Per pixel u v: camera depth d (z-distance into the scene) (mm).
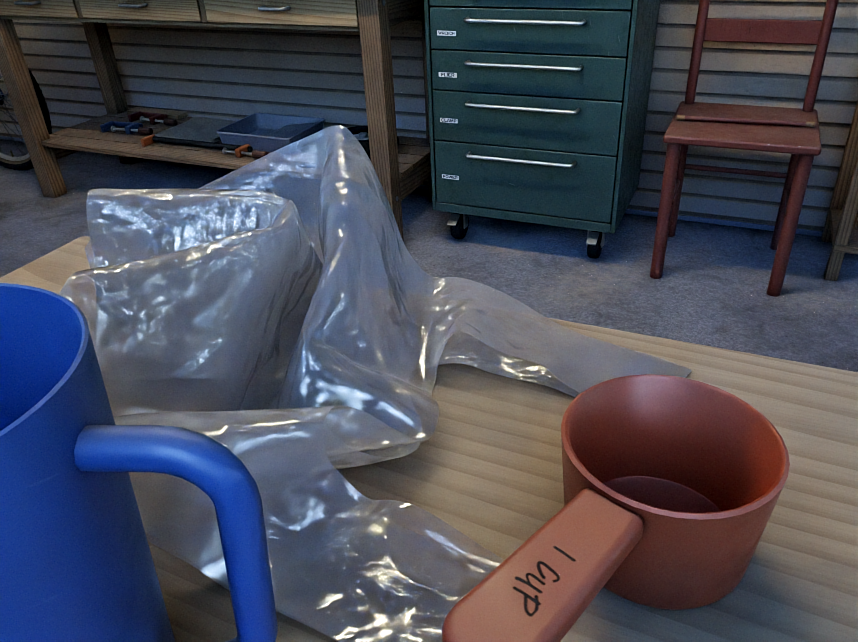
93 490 185
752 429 295
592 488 264
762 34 2100
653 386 318
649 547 260
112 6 2431
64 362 222
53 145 2909
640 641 271
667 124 2460
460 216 2474
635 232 2527
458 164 2323
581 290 2183
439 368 430
